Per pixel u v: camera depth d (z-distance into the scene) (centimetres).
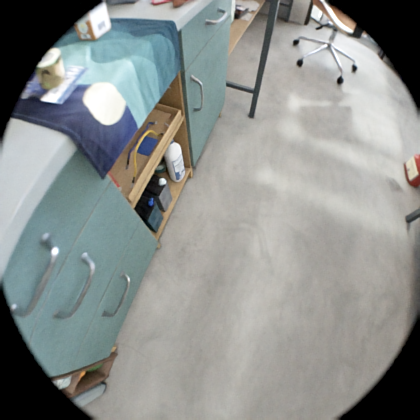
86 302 47.7
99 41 37.1
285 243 99.6
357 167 120.4
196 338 82.2
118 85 32.2
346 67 167.8
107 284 55.8
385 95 156.0
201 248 97.3
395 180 118.2
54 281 35.4
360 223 105.2
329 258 97.2
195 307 87.0
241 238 99.9
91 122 29.4
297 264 95.7
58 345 39.8
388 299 89.4
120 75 32.2
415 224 106.3
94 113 29.5
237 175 114.4
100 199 42.7
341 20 114.0
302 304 88.6
